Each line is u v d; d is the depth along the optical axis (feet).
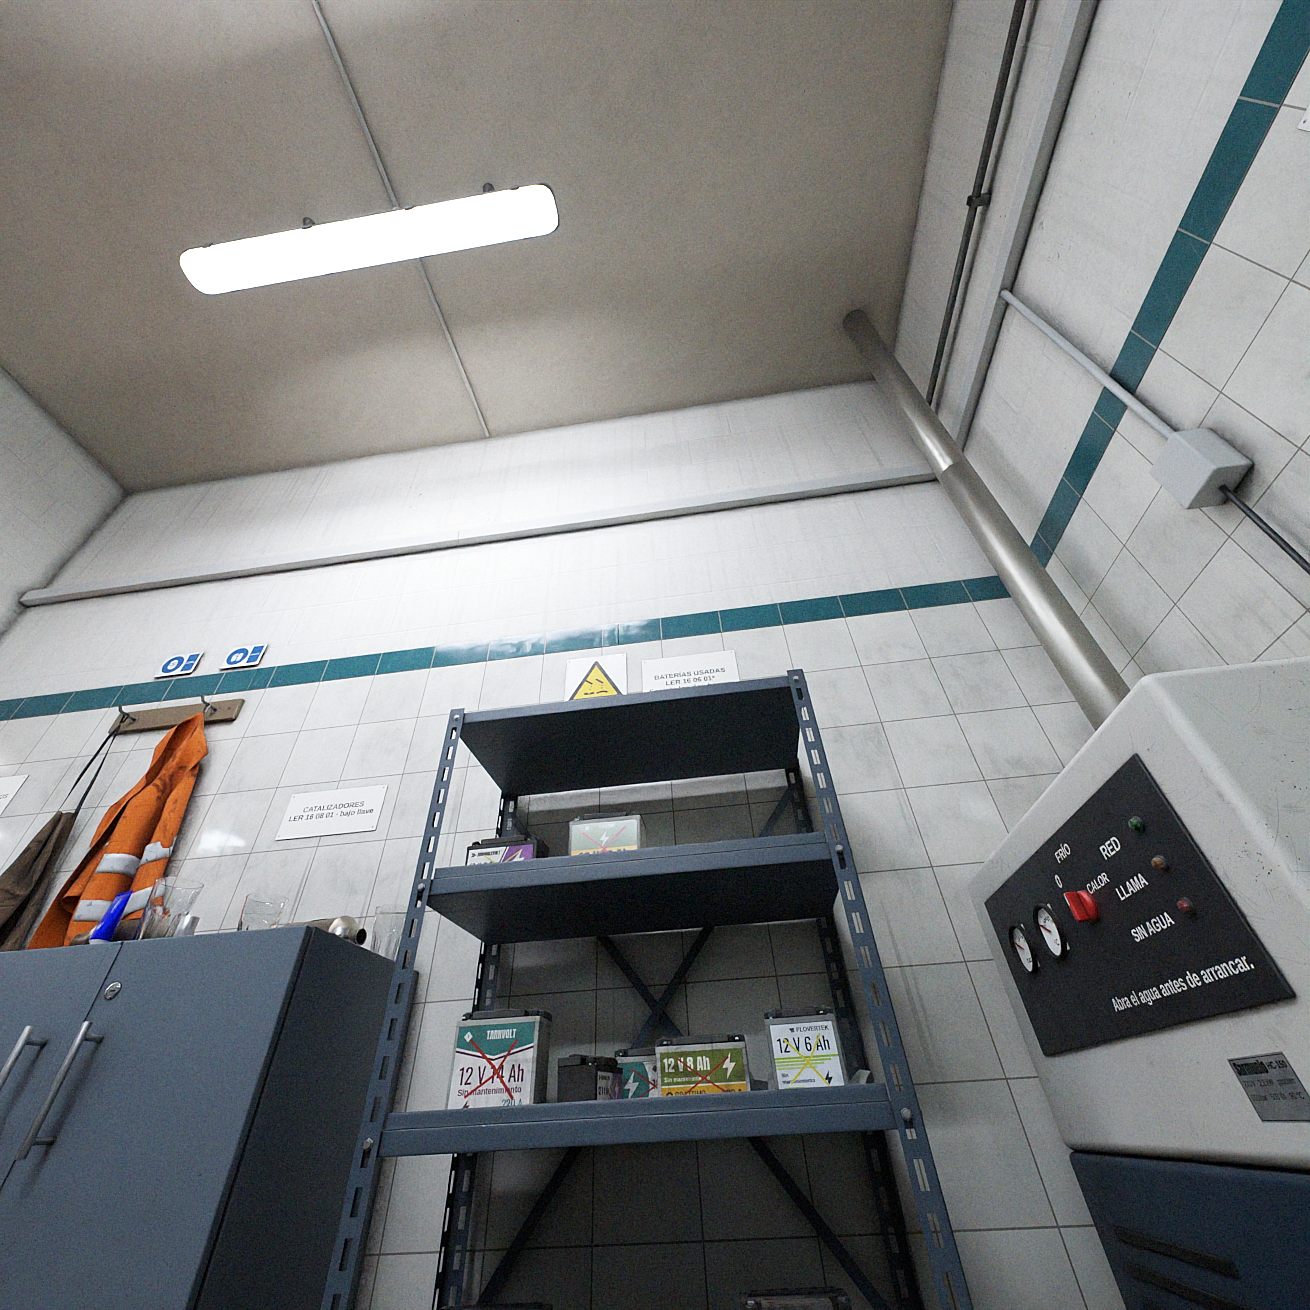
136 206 7.239
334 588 7.806
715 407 9.441
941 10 6.250
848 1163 3.519
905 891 4.437
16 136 6.699
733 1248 3.358
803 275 8.152
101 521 9.783
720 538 7.371
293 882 5.172
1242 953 1.826
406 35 6.221
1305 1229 1.745
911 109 6.855
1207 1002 1.989
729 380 9.255
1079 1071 2.852
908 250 7.972
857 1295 3.180
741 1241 3.372
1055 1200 3.304
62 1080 2.967
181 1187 2.720
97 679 7.297
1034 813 2.963
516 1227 3.541
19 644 7.977
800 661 5.947
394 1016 3.115
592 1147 3.731
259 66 6.352
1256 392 3.493
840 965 4.101
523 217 6.239
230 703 6.598
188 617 7.842
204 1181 2.722
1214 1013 1.967
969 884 3.886
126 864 5.212
